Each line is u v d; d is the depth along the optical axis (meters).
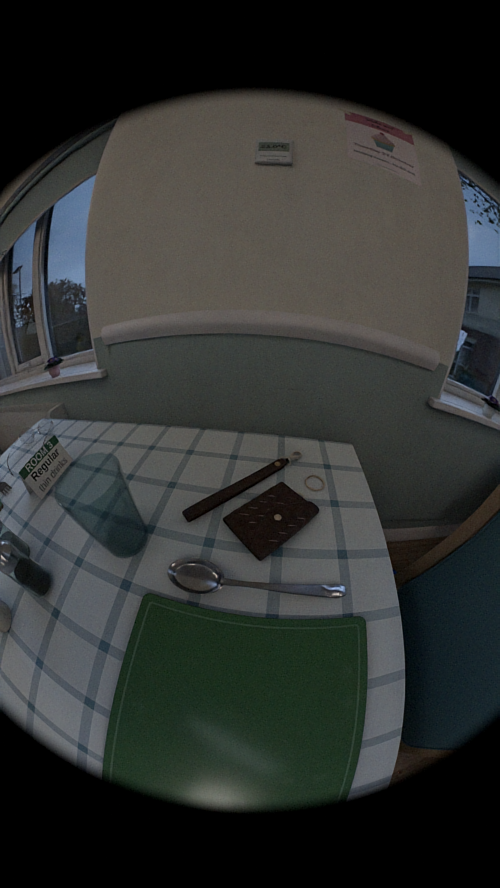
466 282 0.226
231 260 0.343
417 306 0.331
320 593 0.163
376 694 0.071
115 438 0.359
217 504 0.253
